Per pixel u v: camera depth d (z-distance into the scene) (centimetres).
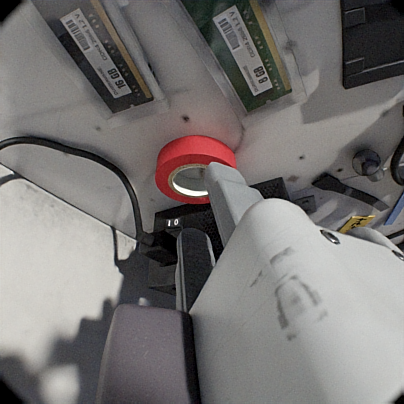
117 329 5.4
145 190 24.0
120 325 5.5
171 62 13.2
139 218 20.6
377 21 10.6
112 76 13.2
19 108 15.0
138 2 10.4
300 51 12.6
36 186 22.8
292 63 13.3
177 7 10.7
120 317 5.7
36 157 19.3
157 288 23.8
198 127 17.3
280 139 18.5
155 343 5.4
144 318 5.9
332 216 29.9
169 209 27.1
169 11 10.8
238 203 9.6
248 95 14.7
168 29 11.6
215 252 21.8
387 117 16.4
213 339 5.0
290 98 15.3
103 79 13.3
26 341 17.9
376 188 24.6
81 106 15.3
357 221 31.0
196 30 11.7
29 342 18.2
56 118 16.0
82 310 24.0
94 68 12.7
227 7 10.5
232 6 10.3
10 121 15.9
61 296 22.3
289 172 22.0
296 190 24.6
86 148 18.7
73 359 21.3
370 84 14.2
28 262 20.2
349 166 21.4
